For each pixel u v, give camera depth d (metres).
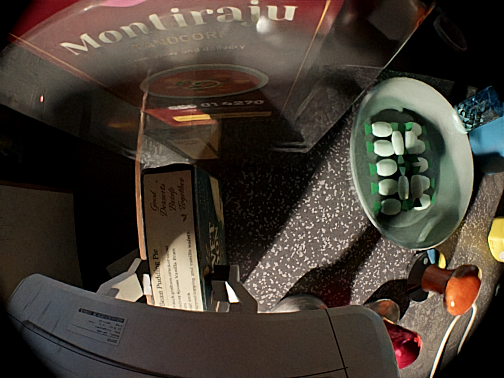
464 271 0.128
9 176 1.035
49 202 0.877
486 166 0.196
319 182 0.221
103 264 1.133
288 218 0.219
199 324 0.093
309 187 0.221
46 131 1.238
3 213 0.568
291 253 0.216
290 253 0.216
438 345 0.189
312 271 0.213
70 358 0.062
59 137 1.225
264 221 0.220
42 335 0.067
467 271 0.126
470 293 0.117
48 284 0.099
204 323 0.094
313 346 0.080
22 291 0.086
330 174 0.222
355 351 0.074
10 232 0.593
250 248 0.218
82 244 1.101
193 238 0.133
